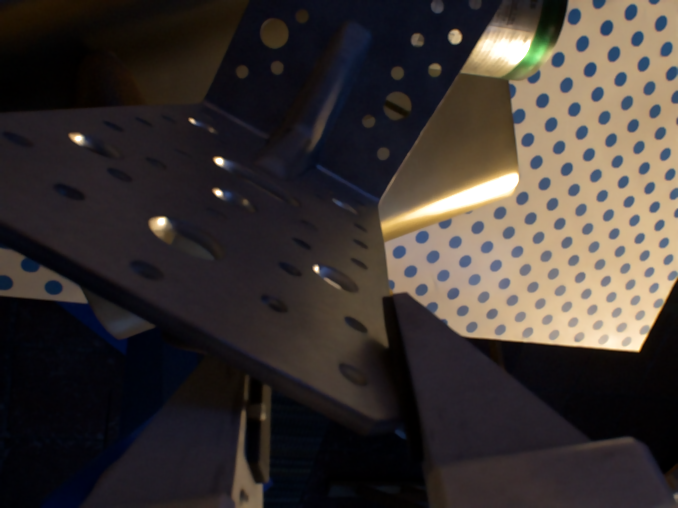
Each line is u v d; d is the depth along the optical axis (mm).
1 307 1366
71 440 1579
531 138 606
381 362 99
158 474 78
